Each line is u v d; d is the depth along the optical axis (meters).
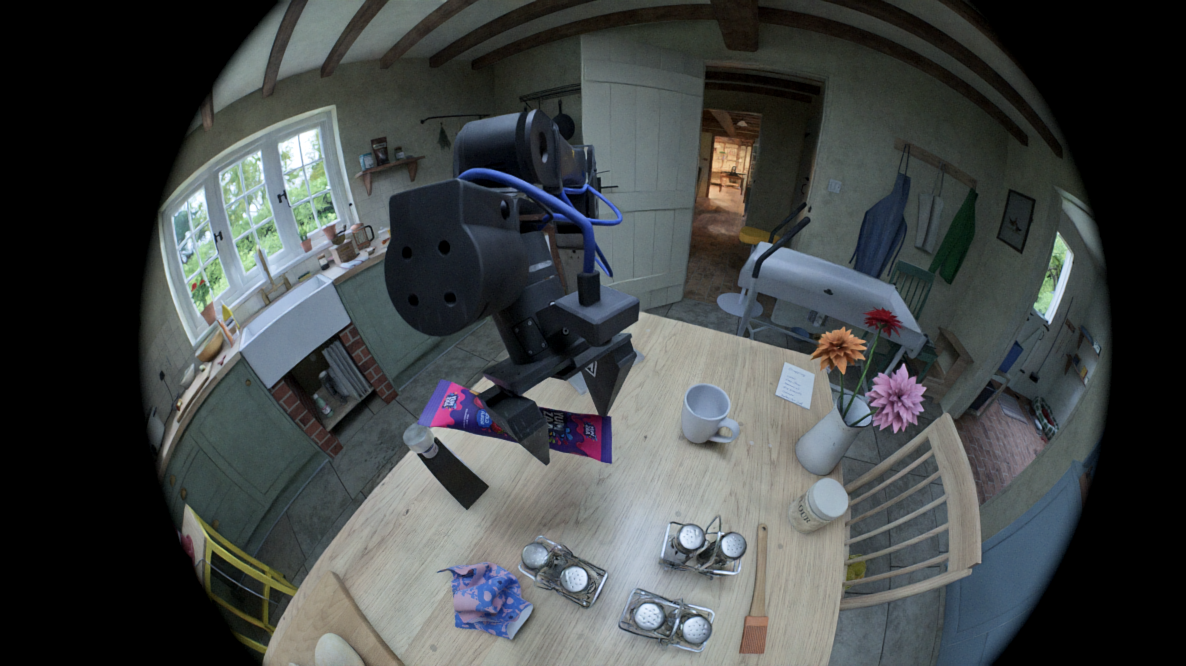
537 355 0.192
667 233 1.973
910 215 1.224
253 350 0.559
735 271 3.090
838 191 1.404
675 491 0.428
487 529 0.361
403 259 0.101
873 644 0.424
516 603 0.263
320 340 0.927
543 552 0.248
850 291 1.251
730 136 6.570
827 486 0.330
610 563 0.336
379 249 1.221
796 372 0.648
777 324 2.206
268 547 0.450
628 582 0.313
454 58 1.312
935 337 1.528
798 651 0.198
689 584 0.308
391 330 1.373
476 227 0.106
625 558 0.342
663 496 0.422
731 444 0.498
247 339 0.599
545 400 0.585
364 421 1.315
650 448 0.496
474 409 0.237
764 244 1.529
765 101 2.555
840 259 1.674
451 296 0.113
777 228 1.448
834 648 0.485
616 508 0.406
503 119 0.141
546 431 0.194
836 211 1.504
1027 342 0.997
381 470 1.086
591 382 0.281
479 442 0.492
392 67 0.947
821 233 1.642
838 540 0.324
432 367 1.744
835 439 0.384
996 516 0.458
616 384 0.255
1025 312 0.589
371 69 0.820
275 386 0.709
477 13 0.775
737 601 0.280
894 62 0.657
